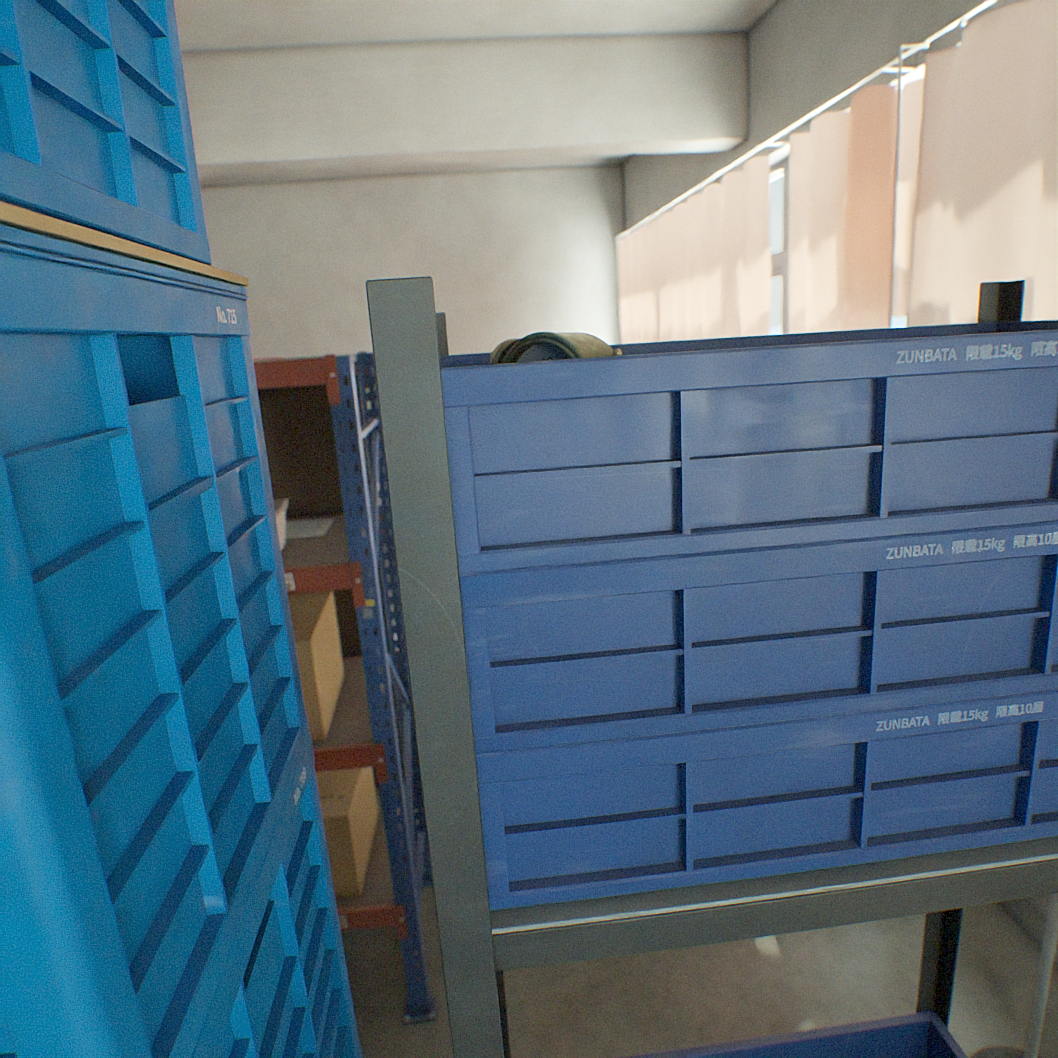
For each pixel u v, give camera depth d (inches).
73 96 14.78
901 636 16.79
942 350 14.85
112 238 14.13
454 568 14.67
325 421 90.54
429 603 14.80
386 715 74.80
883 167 97.07
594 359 14.31
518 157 156.12
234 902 17.67
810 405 15.31
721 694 16.72
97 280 13.37
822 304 114.68
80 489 13.18
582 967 89.37
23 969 10.82
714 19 140.02
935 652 16.97
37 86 13.94
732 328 153.90
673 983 86.23
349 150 145.42
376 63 142.15
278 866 21.40
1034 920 87.48
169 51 20.61
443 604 14.83
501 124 146.81
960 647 17.00
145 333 15.41
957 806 18.07
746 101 149.85
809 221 114.74
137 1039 12.44
